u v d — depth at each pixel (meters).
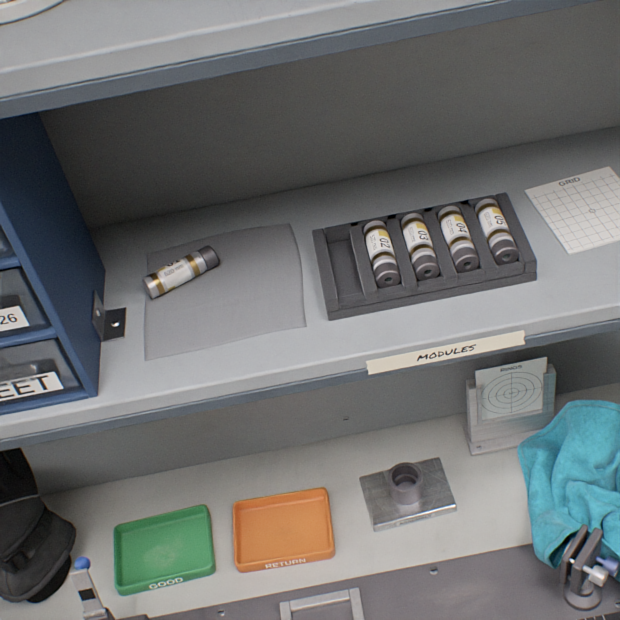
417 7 0.569
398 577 1.095
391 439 1.255
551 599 1.050
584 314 0.787
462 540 1.133
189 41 0.564
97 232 0.954
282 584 1.125
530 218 0.876
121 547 1.188
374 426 1.262
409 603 1.070
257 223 0.928
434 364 0.803
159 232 0.940
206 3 0.585
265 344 0.808
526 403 1.191
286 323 0.822
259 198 0.957
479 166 0.943
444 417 1.269
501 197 0.864
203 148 0.913
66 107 0.861
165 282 0.859
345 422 1.247
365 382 1.195
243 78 0.865
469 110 0.924
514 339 0.794
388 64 0.876
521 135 0.954
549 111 0.938
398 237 0.844
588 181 0.898
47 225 0.740
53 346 0.837
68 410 0.786
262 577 1.136
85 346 0.782
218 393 0.794
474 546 1.125
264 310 0.838
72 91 0.575
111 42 0.566
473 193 0.914
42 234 0.722
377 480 1.195
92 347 0.804
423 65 0.881
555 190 0.896
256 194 0.961
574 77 0.914
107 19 0.589
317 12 0.562
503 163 0.941
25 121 0.736
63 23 0.593
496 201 0.864
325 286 0.812
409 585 1.086
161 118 0.883
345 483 1.216
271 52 0.575
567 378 1.246
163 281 0.858
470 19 0.577
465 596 1.067
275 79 0.870
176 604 1.126
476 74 0.896
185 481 1.254
